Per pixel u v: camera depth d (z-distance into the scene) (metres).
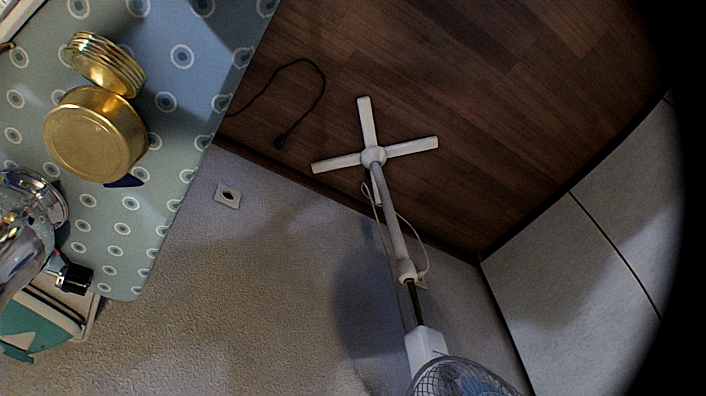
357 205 1.414
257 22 0.230
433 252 1.477
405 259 0.859
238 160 1.243
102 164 0.254
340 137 1.271
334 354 0.854
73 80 0.258
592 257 1.091
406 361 0.952
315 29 1.049
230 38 0.236
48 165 0.308
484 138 1.245
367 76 1.130
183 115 0.273
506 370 1.142
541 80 1.099
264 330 0.806
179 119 0.275
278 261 0.987
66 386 0.530
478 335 1.209
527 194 1.390
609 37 0.987
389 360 0.925
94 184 0.320
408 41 1.056
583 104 1.137
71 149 0.246
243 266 0.912
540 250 1.293
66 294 0.474
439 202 1.435
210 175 1.107
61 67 0.251
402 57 1.087
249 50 0.244
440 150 1.285
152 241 0.363
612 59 1.029
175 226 0.894
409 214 1.481
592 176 1.203
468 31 1.025
